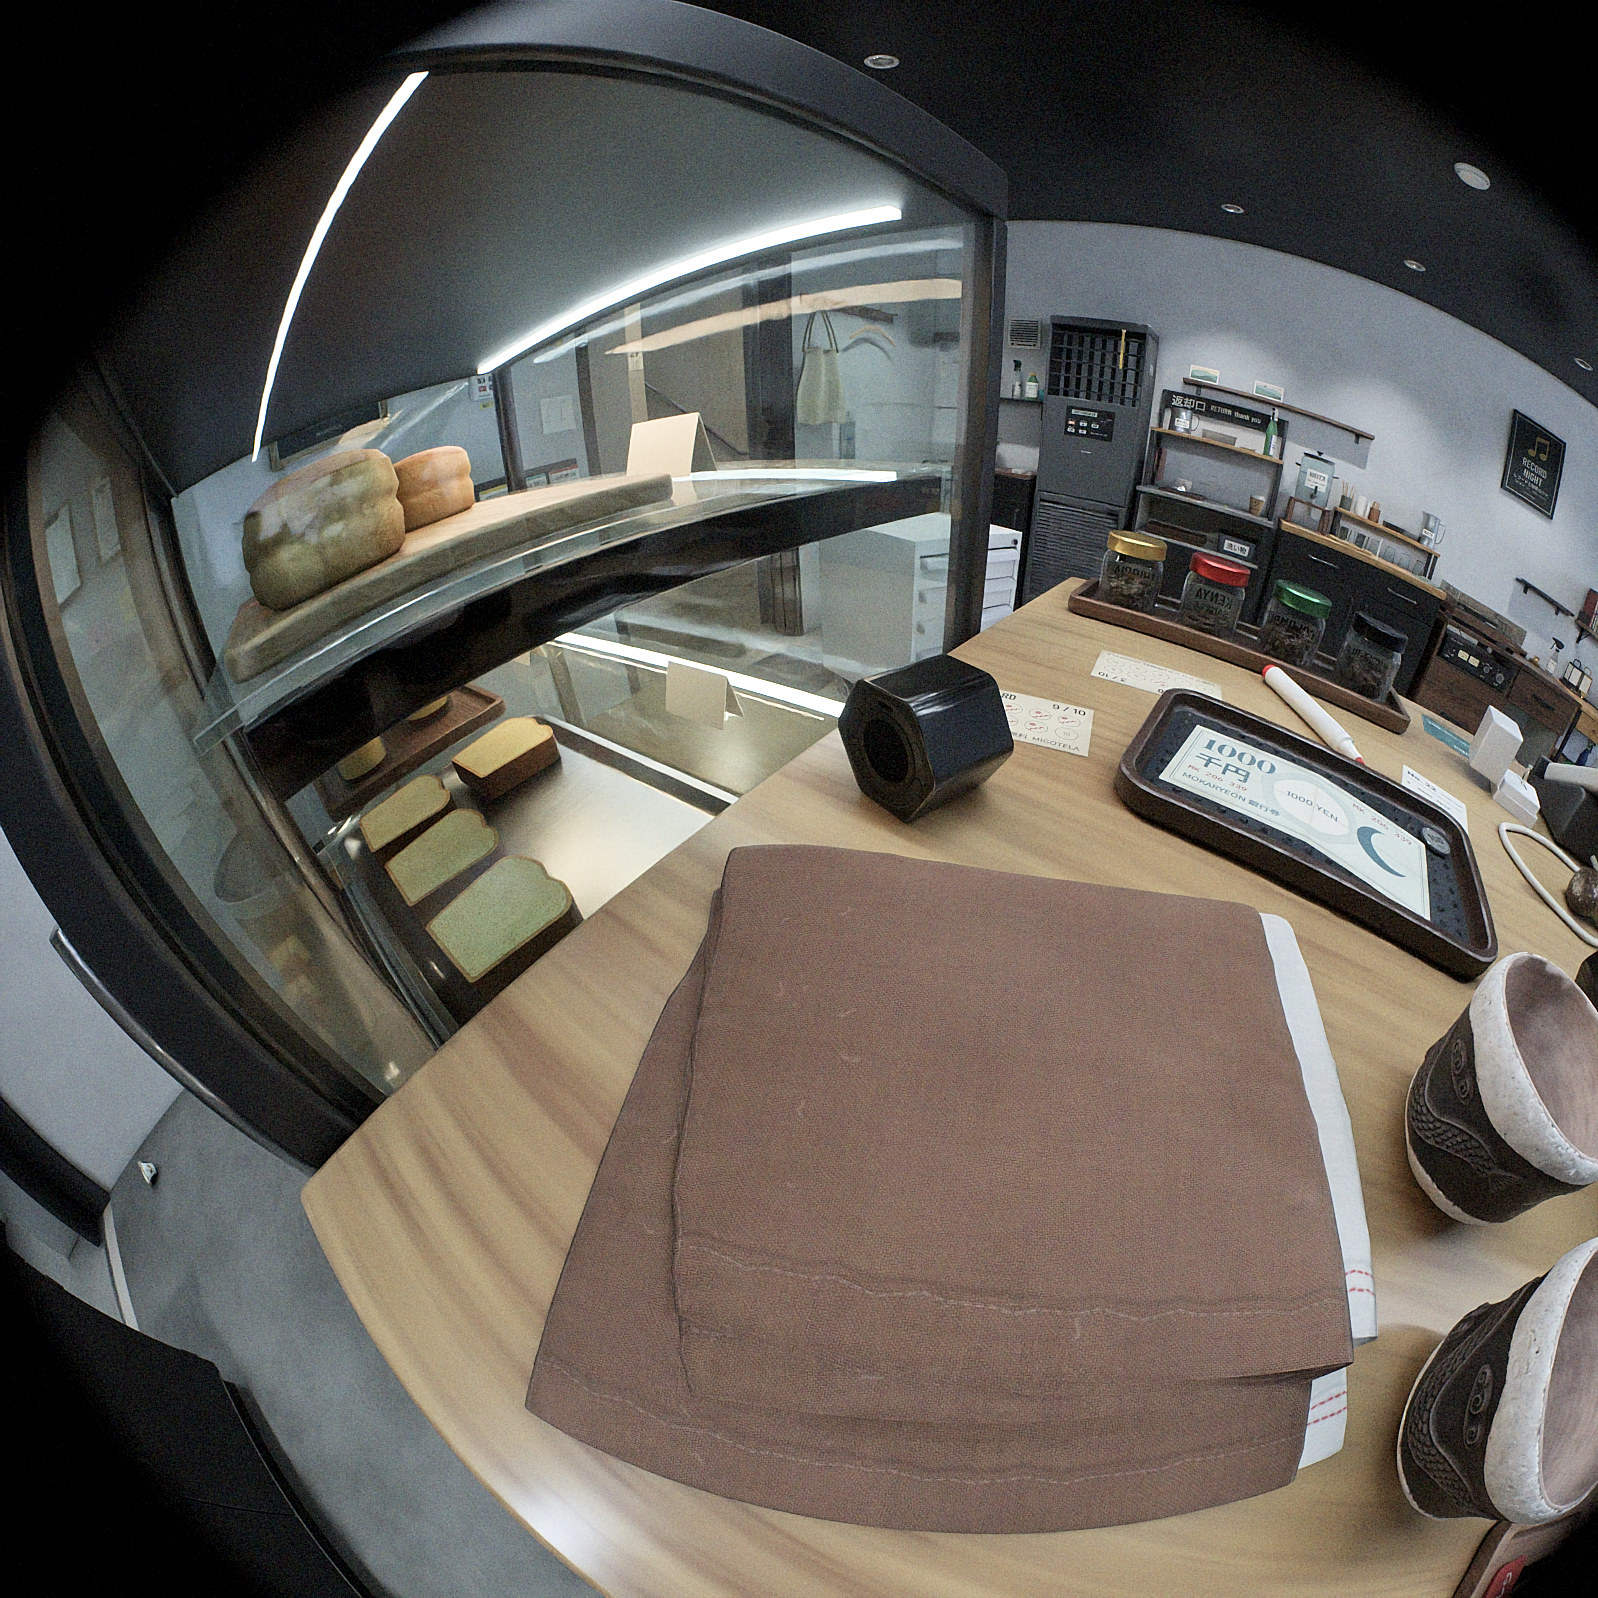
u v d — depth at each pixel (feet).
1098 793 0.826
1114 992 0.501
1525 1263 0.255
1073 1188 0.373
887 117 0.324
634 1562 0.182
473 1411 0.248
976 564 1.180
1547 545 3.855
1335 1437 0.209
